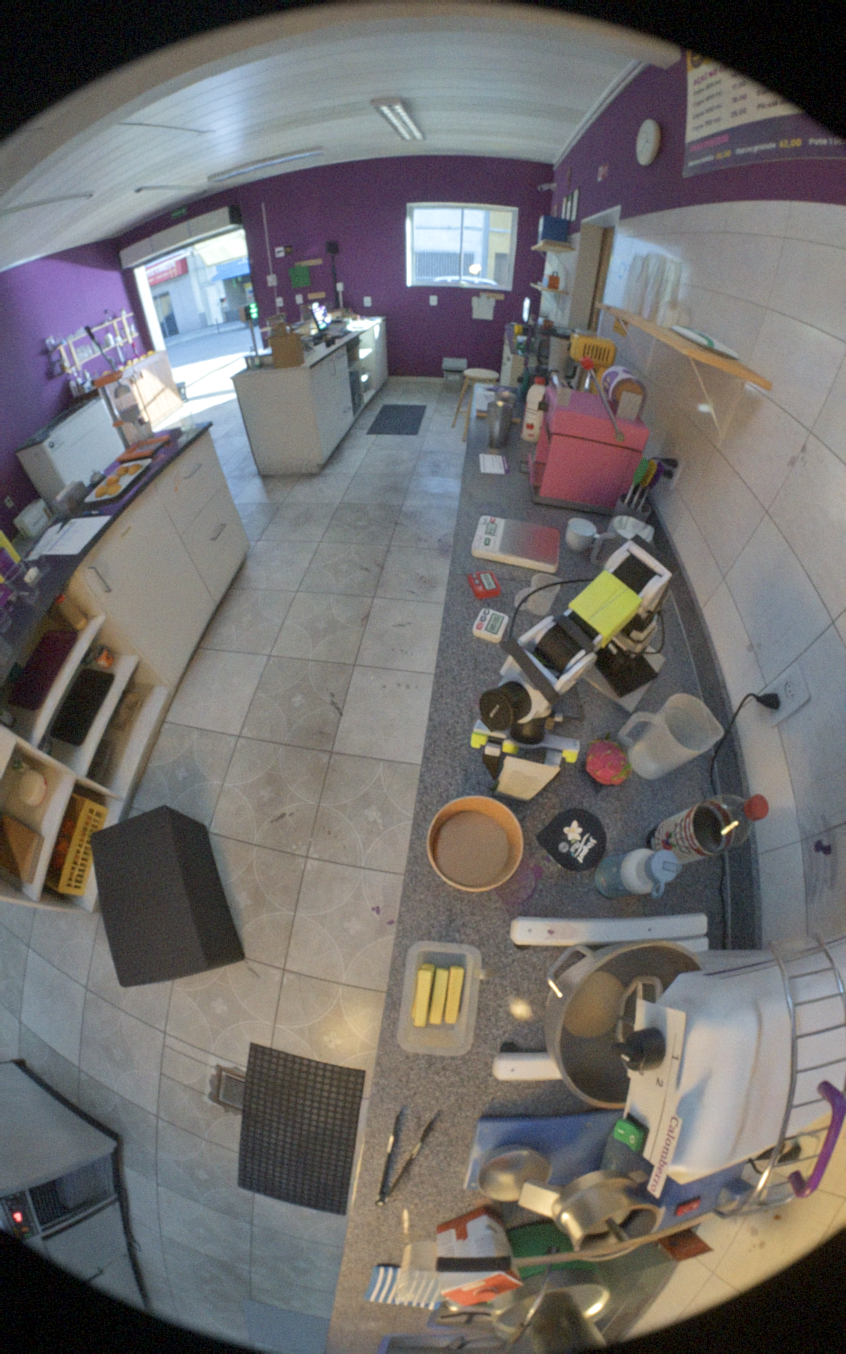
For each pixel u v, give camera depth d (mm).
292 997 1150
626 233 894
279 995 1151
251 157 1235
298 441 2686
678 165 345
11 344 1679
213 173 1339
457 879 604
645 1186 176
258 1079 946
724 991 167
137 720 1632
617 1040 336
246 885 1373
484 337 3678
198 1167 642
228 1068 958
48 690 1068
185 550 1671
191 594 1785
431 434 3323
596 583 490
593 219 1217
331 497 2724
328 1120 873
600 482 1047
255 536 2496
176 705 1800
